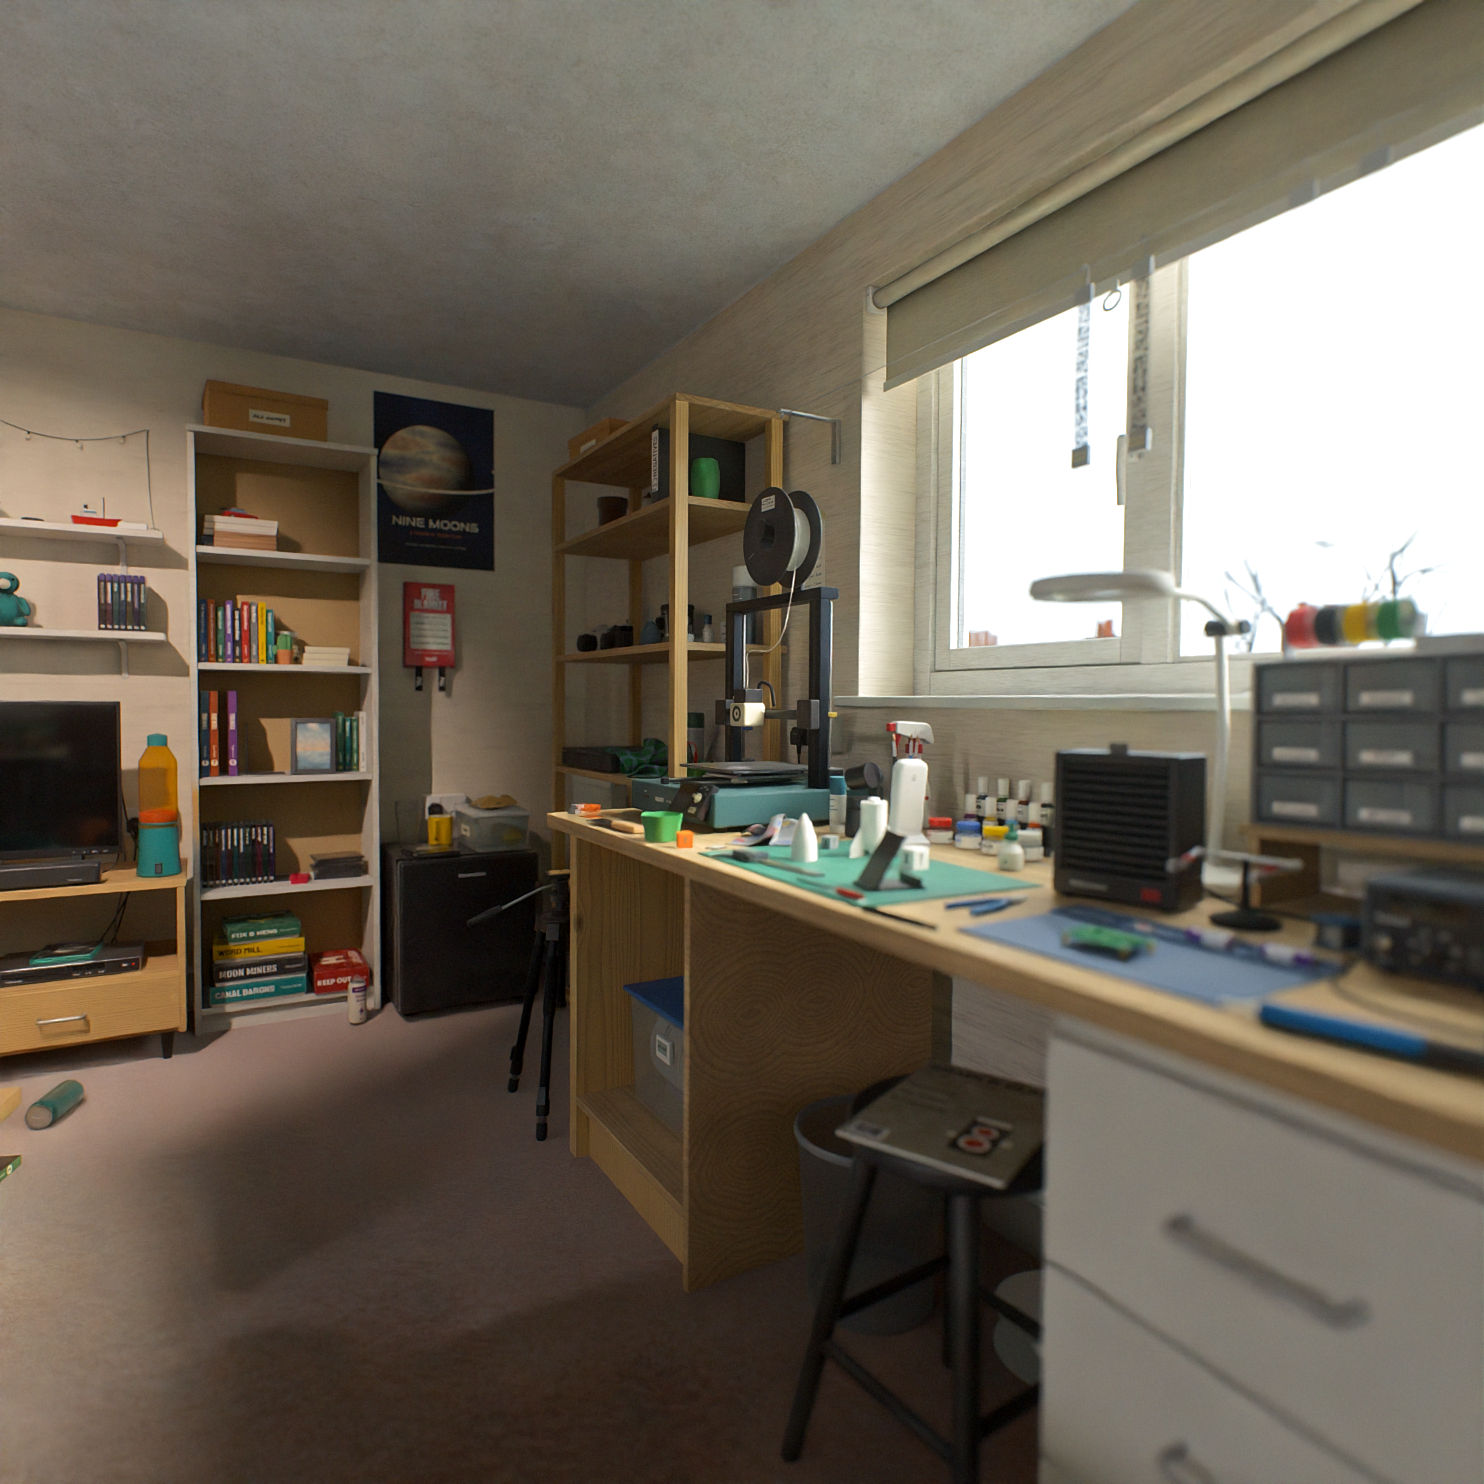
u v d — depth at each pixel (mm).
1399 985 817
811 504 1870
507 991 3020
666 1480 1198
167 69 1674
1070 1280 855
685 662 2236
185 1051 2643
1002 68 1656
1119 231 1580
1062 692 1836
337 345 2974
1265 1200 696
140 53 1633
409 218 2186
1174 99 1447
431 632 3299
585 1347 1444
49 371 2764
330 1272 1628
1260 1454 701
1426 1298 605
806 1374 1220
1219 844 1273
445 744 3382
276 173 2003
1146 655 1673
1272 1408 699
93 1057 2595
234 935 2818
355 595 3183
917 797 1563
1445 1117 567
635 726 3116
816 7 1514
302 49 1620
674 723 2228
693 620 2746
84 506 2722
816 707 1810
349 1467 1215
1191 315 1613
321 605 3130
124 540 2799
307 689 3117
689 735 2678
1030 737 1699
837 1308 1211
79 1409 1310
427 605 3289
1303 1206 672
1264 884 1141
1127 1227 800
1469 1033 690
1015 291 1781
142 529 2737
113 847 2618
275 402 2817
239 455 2965
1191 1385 750
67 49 1624
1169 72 1443
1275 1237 690
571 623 3609
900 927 1015
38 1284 1589
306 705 3117
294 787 3107
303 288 2563
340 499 3149
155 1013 2530
